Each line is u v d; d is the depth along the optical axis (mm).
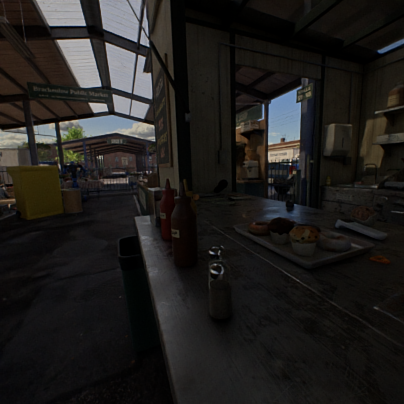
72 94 6636
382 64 2297
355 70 2427
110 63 8864
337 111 2400
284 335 290
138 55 7896
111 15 6055
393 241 621
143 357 1287
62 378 1171
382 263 488
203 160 1855
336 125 2242
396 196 1778
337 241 539
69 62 8330
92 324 1574
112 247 3120
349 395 213
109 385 1126
